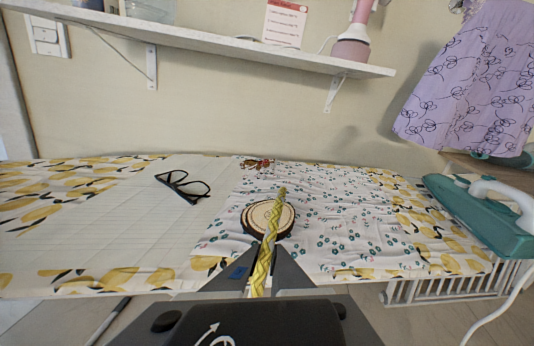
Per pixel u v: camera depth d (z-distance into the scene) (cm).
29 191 26.9
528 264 84.3
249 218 25.6
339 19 45.5
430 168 67.0
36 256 18.7
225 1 41.0
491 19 29.7
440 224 34.3
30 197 25.9
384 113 56.4
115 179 32.5
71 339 53.2
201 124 49.8
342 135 57.1
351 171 51.3
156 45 42.0
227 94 48.0
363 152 60.4
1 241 19.7
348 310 5.3
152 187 31.8
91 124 46.0
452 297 80.9
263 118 51.6
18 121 42.5
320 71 44.8
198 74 45.4
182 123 49.0
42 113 43.6
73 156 48.0
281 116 52.1
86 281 17.5
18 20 37.3
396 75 52.7
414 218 34.9
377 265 23.8
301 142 55.9
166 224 24.9
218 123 50.3
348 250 25.4
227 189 34.5
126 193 29.4
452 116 32.4
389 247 27.0
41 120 44.1
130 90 44.5
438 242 29.7
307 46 46.6
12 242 19.7
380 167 63.6
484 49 30.5
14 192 26.3
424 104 33.4
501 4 29.4
